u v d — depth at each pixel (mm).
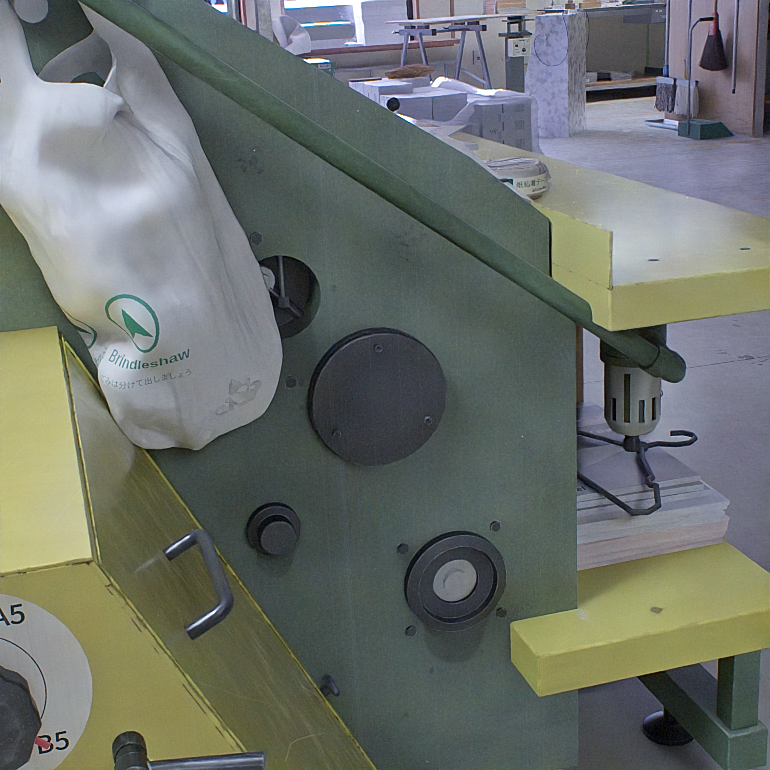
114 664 788
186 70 1181
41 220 1165
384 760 1592
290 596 1485
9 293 1289
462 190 1398
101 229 1165
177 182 1208
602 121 9485
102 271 1174
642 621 1569
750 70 8024
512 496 1533
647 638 1543
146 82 1234
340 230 1371
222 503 1425
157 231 1199
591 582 1676
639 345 1398
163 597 900
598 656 1529
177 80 1275
